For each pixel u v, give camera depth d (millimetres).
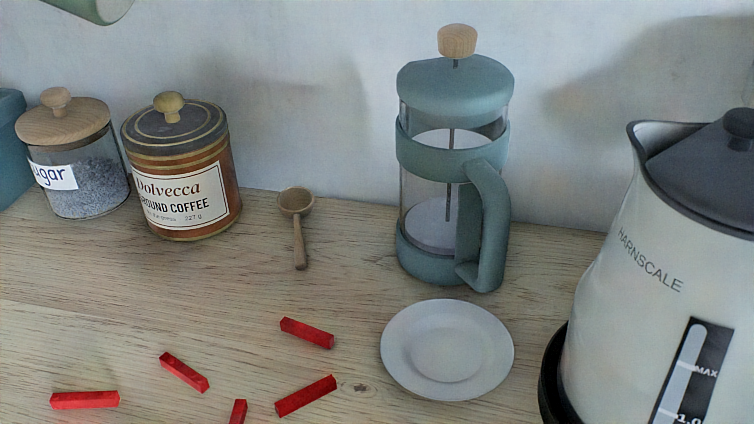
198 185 598
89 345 527
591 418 412
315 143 661
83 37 652
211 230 632
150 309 559
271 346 521
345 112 631
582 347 404
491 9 537
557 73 556
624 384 373
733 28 501
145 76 662
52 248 629
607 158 593
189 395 484
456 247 542
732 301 321
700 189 317
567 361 434
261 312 553
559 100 570
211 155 592
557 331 498
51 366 510
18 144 688
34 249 628
